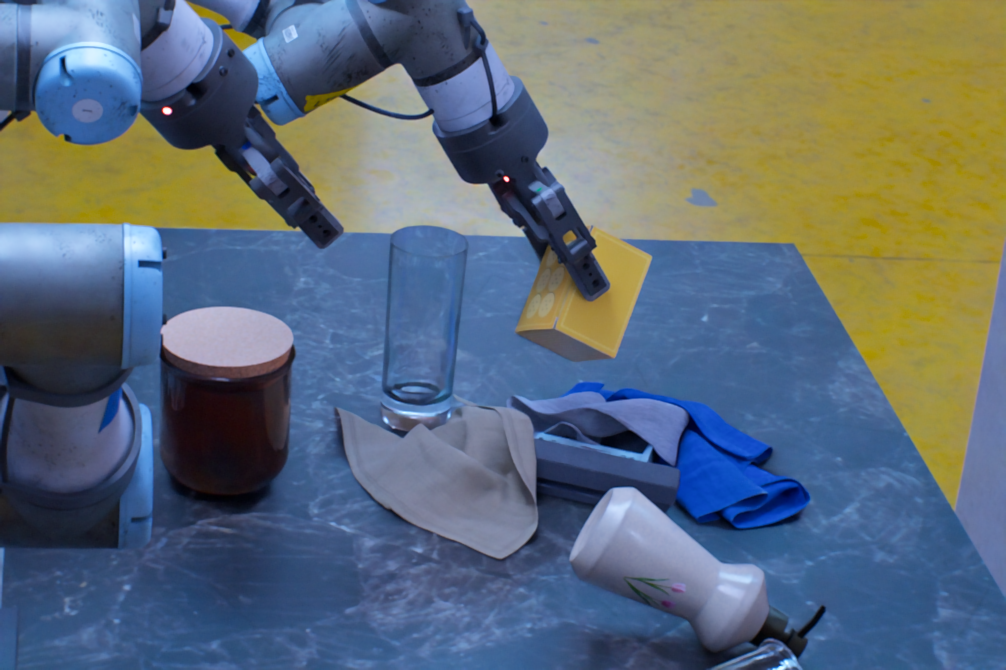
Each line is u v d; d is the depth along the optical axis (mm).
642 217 4711
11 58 1438
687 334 2241
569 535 1895
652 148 5045
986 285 4567
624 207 4747
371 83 5241
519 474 1937
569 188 4809
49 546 1508
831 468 2032
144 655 1689
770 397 2141
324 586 1795
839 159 5088
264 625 1739
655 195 4817
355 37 1775
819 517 1955
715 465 1967
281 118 1798
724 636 1726
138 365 1313
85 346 1289
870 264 4607
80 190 4583
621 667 1733
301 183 1618
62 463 1429
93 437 1410
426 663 1715
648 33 5711
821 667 1754
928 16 6041
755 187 4904
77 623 1716
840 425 2104
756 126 5219
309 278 2276
